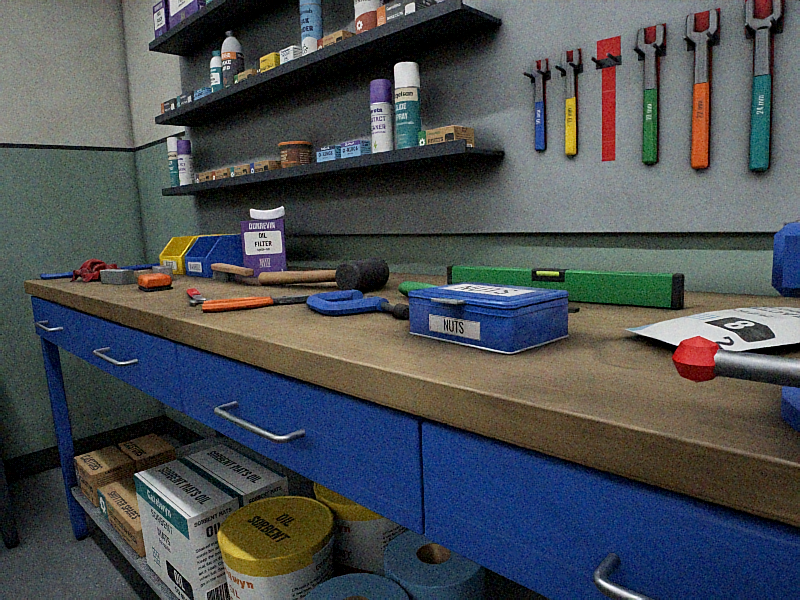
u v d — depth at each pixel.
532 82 1.033
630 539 0.373
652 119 0.880
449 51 1.157
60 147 2.261
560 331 0.606
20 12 2.105
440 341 0.623
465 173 1.175
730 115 0.811
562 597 0.420
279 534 1.025
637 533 0.369
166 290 1.222
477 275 0.948
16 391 2.212
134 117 2.436
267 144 1.682
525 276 0.889
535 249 1.106
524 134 1.062
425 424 0.500
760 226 0.805
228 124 1.827
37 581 1.564
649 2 0.865
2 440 2.185
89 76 2.318
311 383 0.636
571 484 0.400
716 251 0.872
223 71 1.591
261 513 1.102
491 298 0.572
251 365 0.726
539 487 0.421
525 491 0.431
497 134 1.105
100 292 1.241
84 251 2.366
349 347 0.613
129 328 1.027
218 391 0.789
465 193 1.183
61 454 1.716
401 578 0.956
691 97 0.845
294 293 1.079
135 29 2.308
